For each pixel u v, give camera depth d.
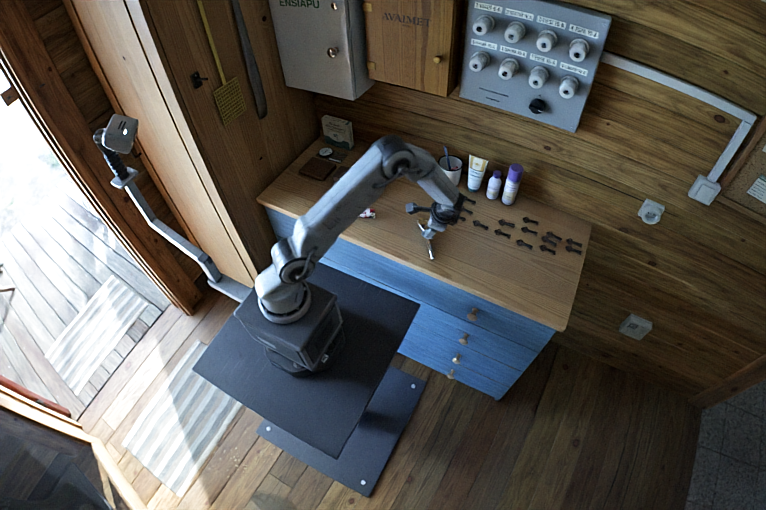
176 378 1.836
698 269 1.100
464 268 1.146
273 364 1.009
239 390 0.981
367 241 1.223
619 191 1.093
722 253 1.001
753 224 0.867
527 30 0.853
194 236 1.761
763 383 1.579
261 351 1.050
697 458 1.419
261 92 1.187
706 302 1.167
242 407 1.751
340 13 0.976
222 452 1.615
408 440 1.640
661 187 0.993
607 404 1.658
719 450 1.417
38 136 3.597
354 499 1.488
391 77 1.137
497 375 1.468
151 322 2.047
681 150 0.879
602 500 1.387
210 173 1.168
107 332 2.003
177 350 1.942
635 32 0.738
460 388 1.775
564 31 0.804
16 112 4.220
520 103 1.024
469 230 1.234
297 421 0.929
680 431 1.517
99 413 1.705
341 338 1.019
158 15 0.764
